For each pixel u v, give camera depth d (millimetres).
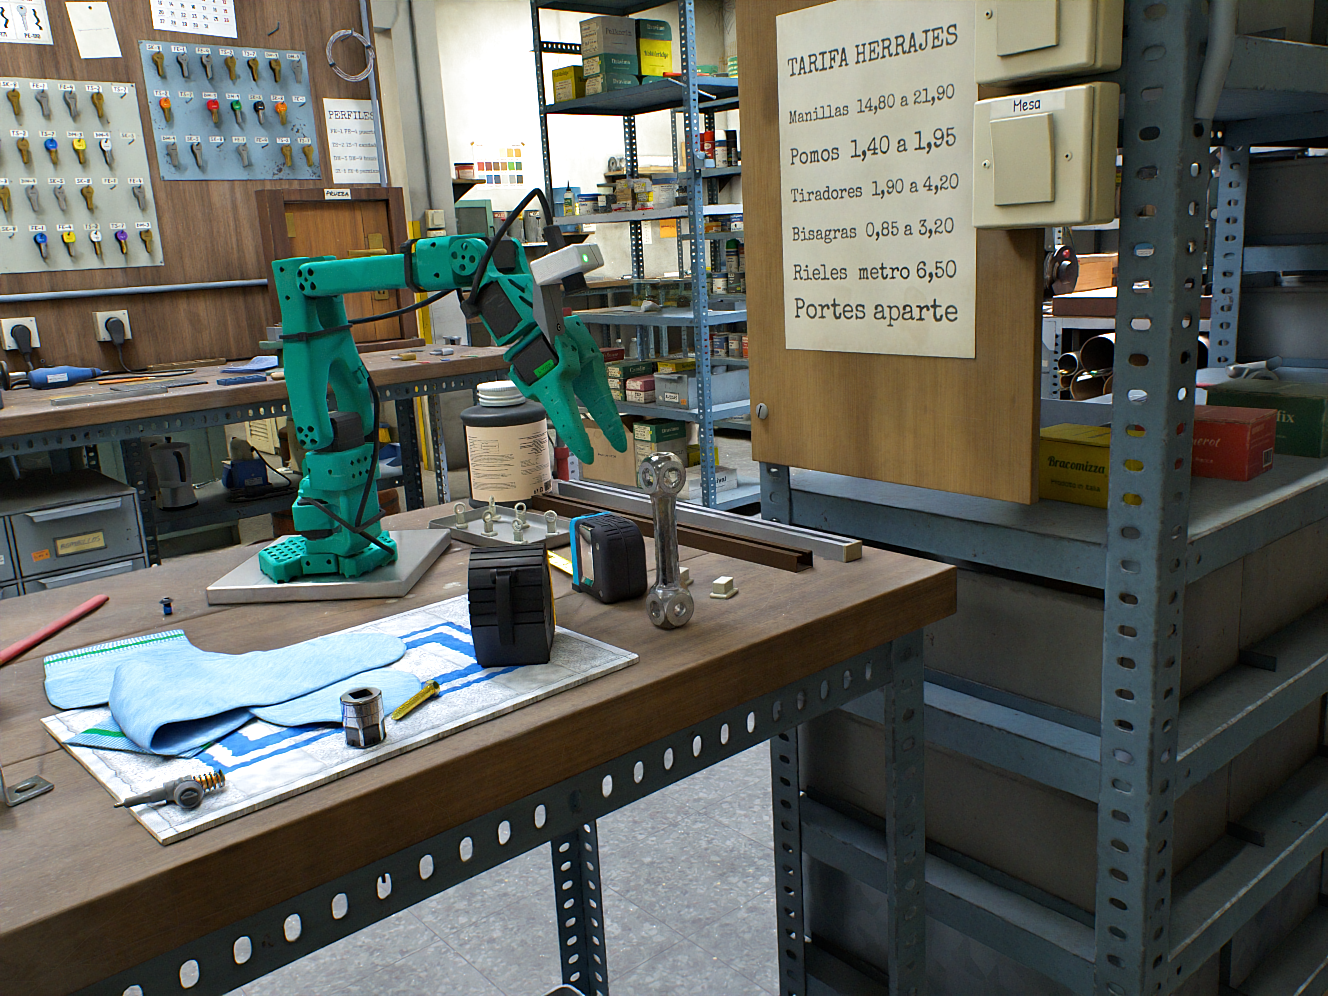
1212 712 947
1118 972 893
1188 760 883
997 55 760
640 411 4682
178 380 2529
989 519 916
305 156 3028
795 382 1016
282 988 1847
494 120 7504
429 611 833
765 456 1064
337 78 3058
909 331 909
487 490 1144
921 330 900
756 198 1010
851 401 970
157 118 2781
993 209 788
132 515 2334
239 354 2988
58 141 2651
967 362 874
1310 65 847
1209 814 1049
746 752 2572
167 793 557
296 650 756
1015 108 760
